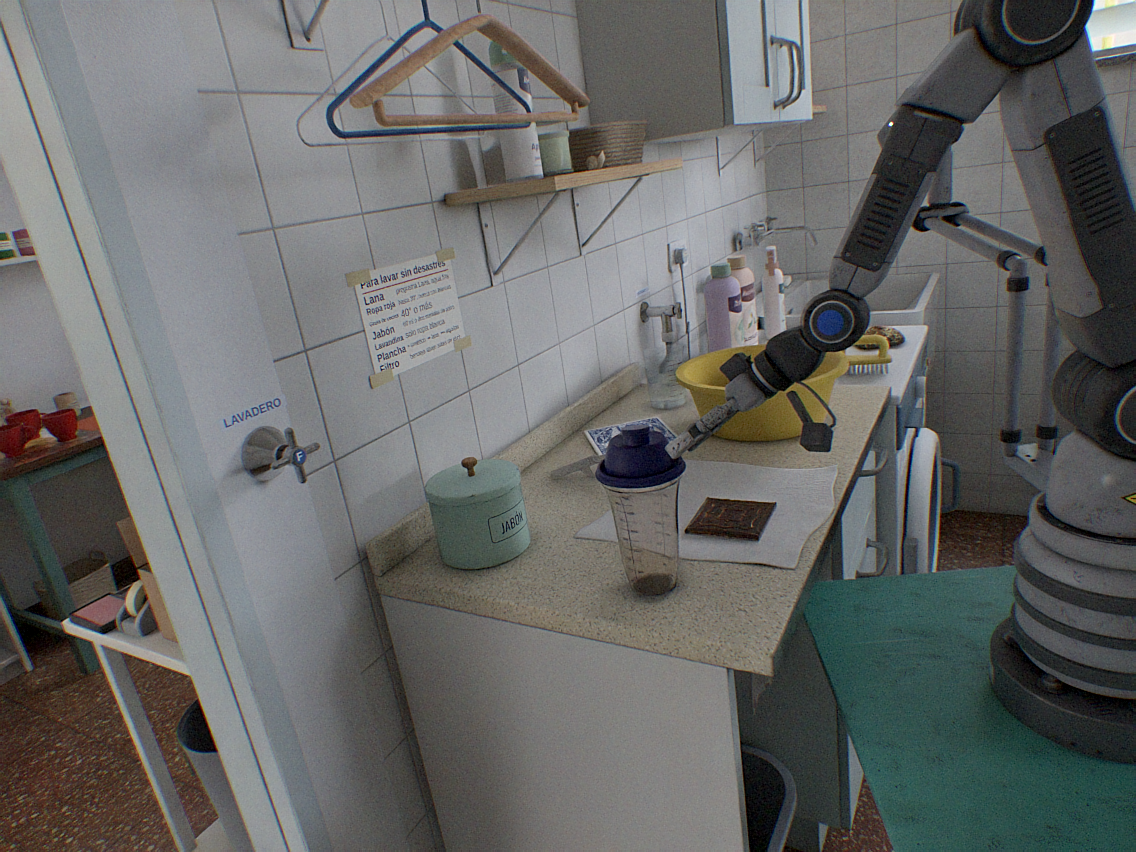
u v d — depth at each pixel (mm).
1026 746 751
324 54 932
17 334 2800
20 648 2560
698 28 1359
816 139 2506
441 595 958
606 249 1607
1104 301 637
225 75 816
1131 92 2071
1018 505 2593
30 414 2557
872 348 1801
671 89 1421
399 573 1010
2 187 2741
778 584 850
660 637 800
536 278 1372
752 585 856
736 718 805
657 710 840
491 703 985
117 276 720
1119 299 634
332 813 990
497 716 988
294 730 925
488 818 1082
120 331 747
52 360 2907
